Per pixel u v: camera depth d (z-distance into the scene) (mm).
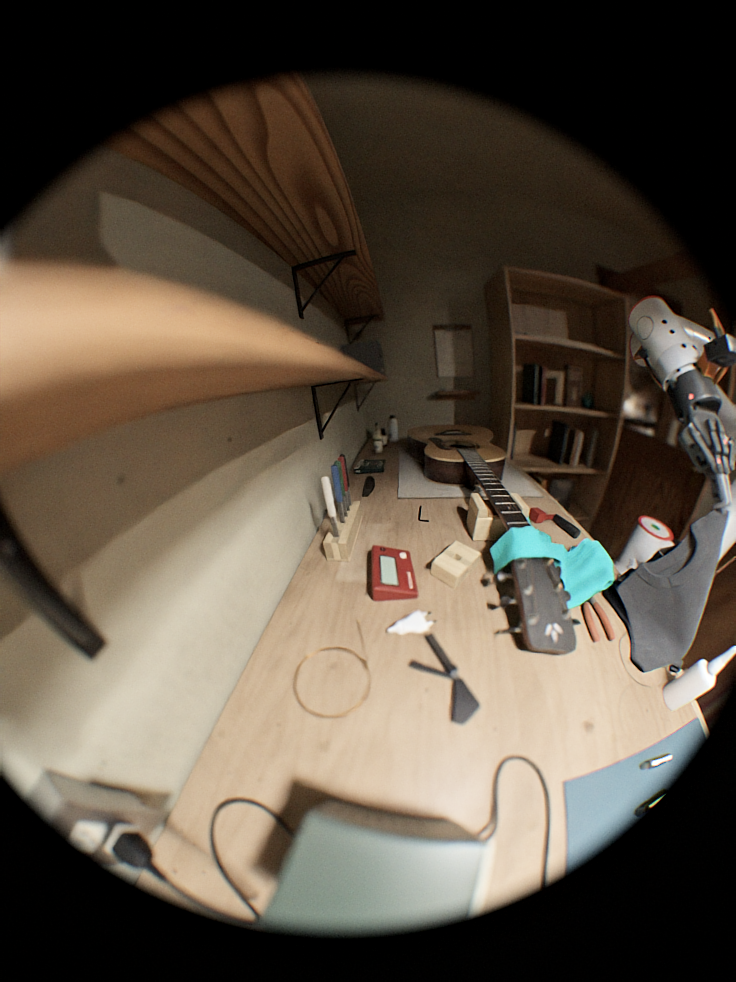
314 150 82
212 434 256
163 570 186
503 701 173
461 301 893
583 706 120
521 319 814
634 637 140
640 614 146
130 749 89
